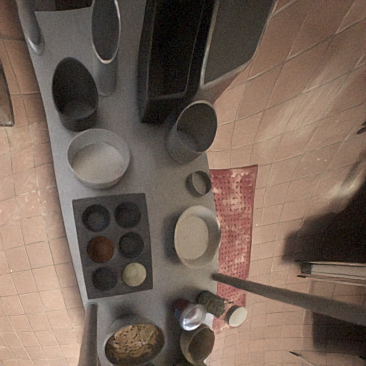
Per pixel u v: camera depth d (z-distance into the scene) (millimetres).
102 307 379
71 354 697
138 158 314
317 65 525
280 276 715
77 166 308
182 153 284
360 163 608
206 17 229
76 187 319
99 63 235
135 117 290
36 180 530
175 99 237
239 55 243
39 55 257
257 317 769
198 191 338
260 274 704
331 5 500
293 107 540
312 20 501
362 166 612
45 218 563
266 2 228
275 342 819
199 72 233
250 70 504
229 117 523
